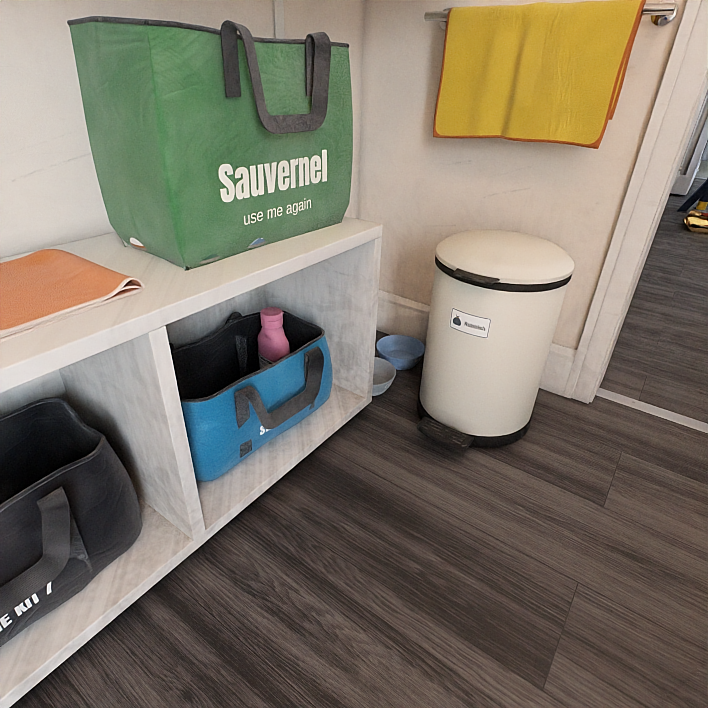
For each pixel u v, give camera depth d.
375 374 1.173
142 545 0.682
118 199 0.625
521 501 0.843
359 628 0.641
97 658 0.598
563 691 0.583
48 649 0.557
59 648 0.558
